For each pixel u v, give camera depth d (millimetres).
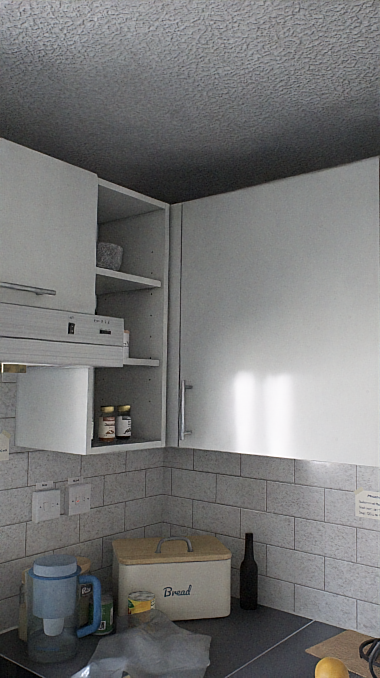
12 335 1170
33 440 1613
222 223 1646
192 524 2052
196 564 1728
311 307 1454
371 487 1659
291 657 1496
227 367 1603
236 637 1610
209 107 1438
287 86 1332
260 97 1384
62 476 1797
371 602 1638
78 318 1304
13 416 1669
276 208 1537
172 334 1737
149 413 1734
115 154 1742
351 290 1391
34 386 1626
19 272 1317
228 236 1630
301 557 1782
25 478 1693
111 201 1683
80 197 1464
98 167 1849
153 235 1769
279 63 1237
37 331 1217
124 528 1993
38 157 1368
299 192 1496
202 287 1676
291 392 1474
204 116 1487
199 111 1460
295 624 1704
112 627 1664
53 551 1761
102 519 1917
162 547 1816
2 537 1629
